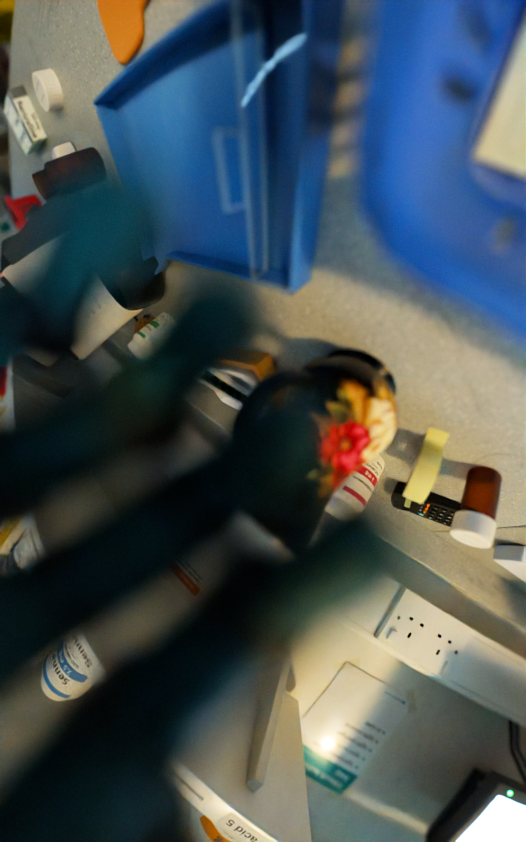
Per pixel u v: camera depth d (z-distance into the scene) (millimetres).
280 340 208
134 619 177
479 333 79
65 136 113
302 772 77
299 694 193
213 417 453
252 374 222
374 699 167
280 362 238
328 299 137
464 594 219
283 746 102
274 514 106
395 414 126
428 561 251
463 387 107
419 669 158
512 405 85
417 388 136
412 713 141
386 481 268
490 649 139
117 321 334
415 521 289
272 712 124
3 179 728
